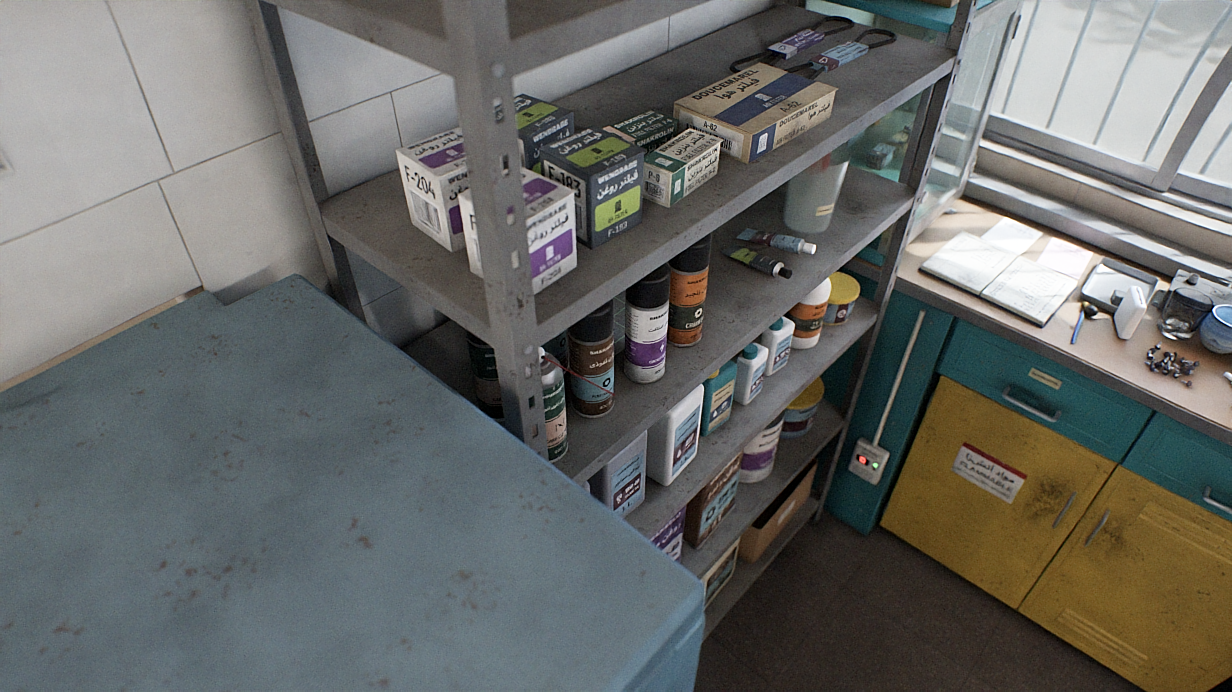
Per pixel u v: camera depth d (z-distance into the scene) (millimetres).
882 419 2039
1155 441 1552
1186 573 1683
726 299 1319
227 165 891
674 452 1348
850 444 2198
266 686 552
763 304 1307
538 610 598
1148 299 1694
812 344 1694
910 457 2111
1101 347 1595
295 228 999
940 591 2212
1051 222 1929
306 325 863
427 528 656
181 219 879
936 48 1405
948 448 2001
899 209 1544
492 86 600
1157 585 1751
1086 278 1781
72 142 752
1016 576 2055
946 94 1426
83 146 761
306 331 855
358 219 958
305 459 715
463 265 883
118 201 814
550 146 888
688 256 1102
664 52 1401
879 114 1231
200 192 881
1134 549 1749
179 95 812
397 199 995
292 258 1016
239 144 890
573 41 647
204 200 889
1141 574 1768
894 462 2113
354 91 970
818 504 2310
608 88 1264
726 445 1483
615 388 1152
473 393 1145
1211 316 1549
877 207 1545
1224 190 1771
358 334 851
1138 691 1970
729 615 2159
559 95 1248
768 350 1580
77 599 602
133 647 572
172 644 574
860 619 2148
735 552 2015
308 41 894
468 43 572
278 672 560
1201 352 1582
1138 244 1805
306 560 633
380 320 1184
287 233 993
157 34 765
